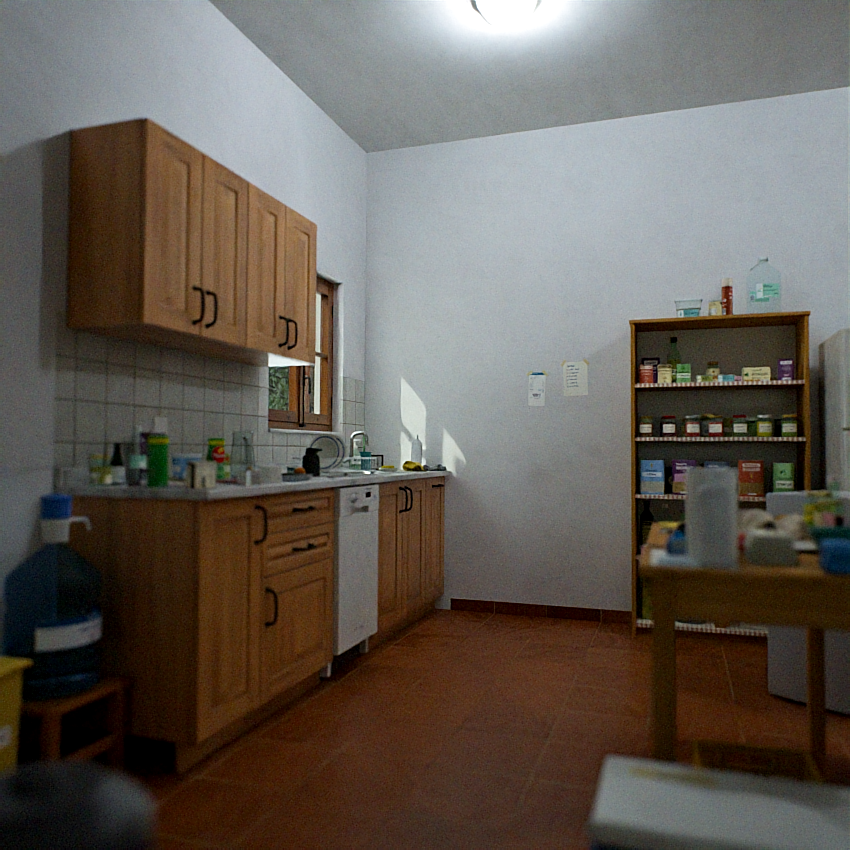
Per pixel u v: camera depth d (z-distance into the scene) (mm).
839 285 4104
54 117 2523
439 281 4871
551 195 4648
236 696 2531
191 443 3224
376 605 3631
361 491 3458
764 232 4238
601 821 1318
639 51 3770
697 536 1800
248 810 2098
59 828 801
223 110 3469
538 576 4593
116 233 2504
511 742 2598
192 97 3246
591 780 2301
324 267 4456
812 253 4154
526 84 4115
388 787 2246
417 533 4286
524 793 2211
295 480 2990
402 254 4964
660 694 1728
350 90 4194
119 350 2811
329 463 3656
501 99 4292
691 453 4305
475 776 2325
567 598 4530
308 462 3455
